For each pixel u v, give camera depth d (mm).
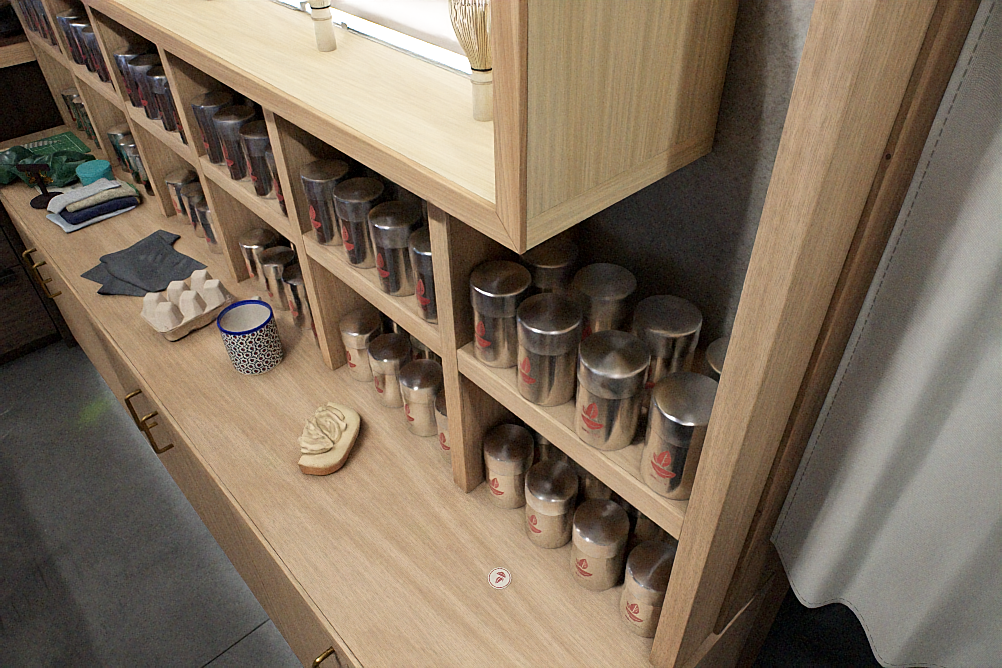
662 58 558
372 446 1066
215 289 1276
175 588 1676
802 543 691
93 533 1800
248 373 1187
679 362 698
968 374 510
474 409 906
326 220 969
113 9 1040
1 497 1893
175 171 1555
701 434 591
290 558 921
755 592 871
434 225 728
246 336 1135
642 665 805
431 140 650
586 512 843
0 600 1661
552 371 713
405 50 834
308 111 712
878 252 518
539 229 553
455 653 820
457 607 864
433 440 1073
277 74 791
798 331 498
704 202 717
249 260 1336
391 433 1086
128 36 1380
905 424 531
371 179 928
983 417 514
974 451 526
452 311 783
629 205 797
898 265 513
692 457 611
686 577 671
